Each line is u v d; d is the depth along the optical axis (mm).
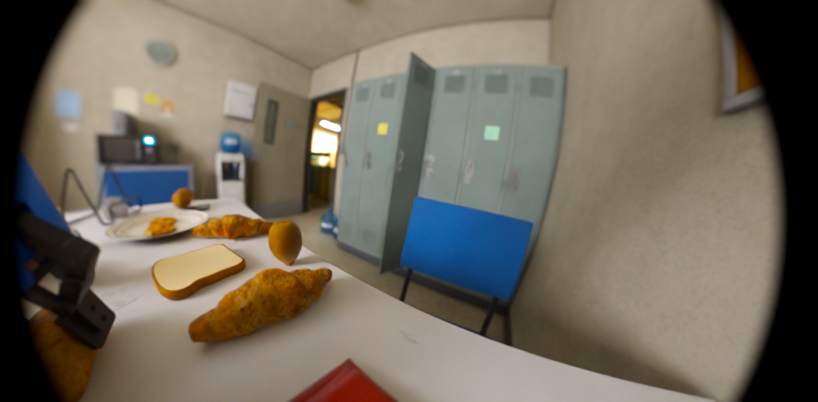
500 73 916
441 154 1219
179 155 1318
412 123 1127
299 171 2746
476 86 1022
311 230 2307
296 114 2382
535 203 956
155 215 253
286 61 2042
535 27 985
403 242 1400
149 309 94
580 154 572
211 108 1472
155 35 686
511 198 1028
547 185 904
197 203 437
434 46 1478
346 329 160
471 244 498
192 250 208
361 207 1665
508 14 1022
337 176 2418
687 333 91
